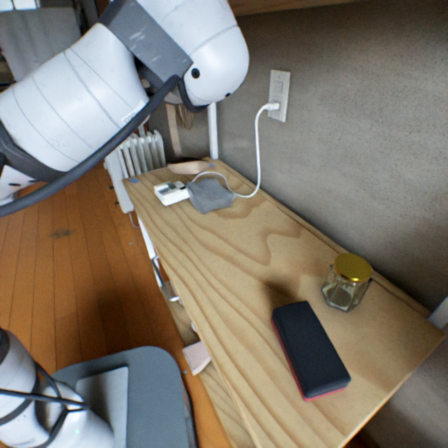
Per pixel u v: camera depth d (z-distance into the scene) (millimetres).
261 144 800
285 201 788
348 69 476
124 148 1537
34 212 1977
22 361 307
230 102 876
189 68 178
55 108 161
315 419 338
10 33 2279
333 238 658
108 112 174
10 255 1584
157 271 656
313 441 320
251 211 744
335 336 433
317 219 688
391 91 424
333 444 316
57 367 1035
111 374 737
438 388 525
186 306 489
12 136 163
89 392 699
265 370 391
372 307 477
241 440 789
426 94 383
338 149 556
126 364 769
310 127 605
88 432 503
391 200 487
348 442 825
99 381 722
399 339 425
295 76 593
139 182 903
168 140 1692
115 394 695
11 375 286
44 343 1118
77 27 2483
